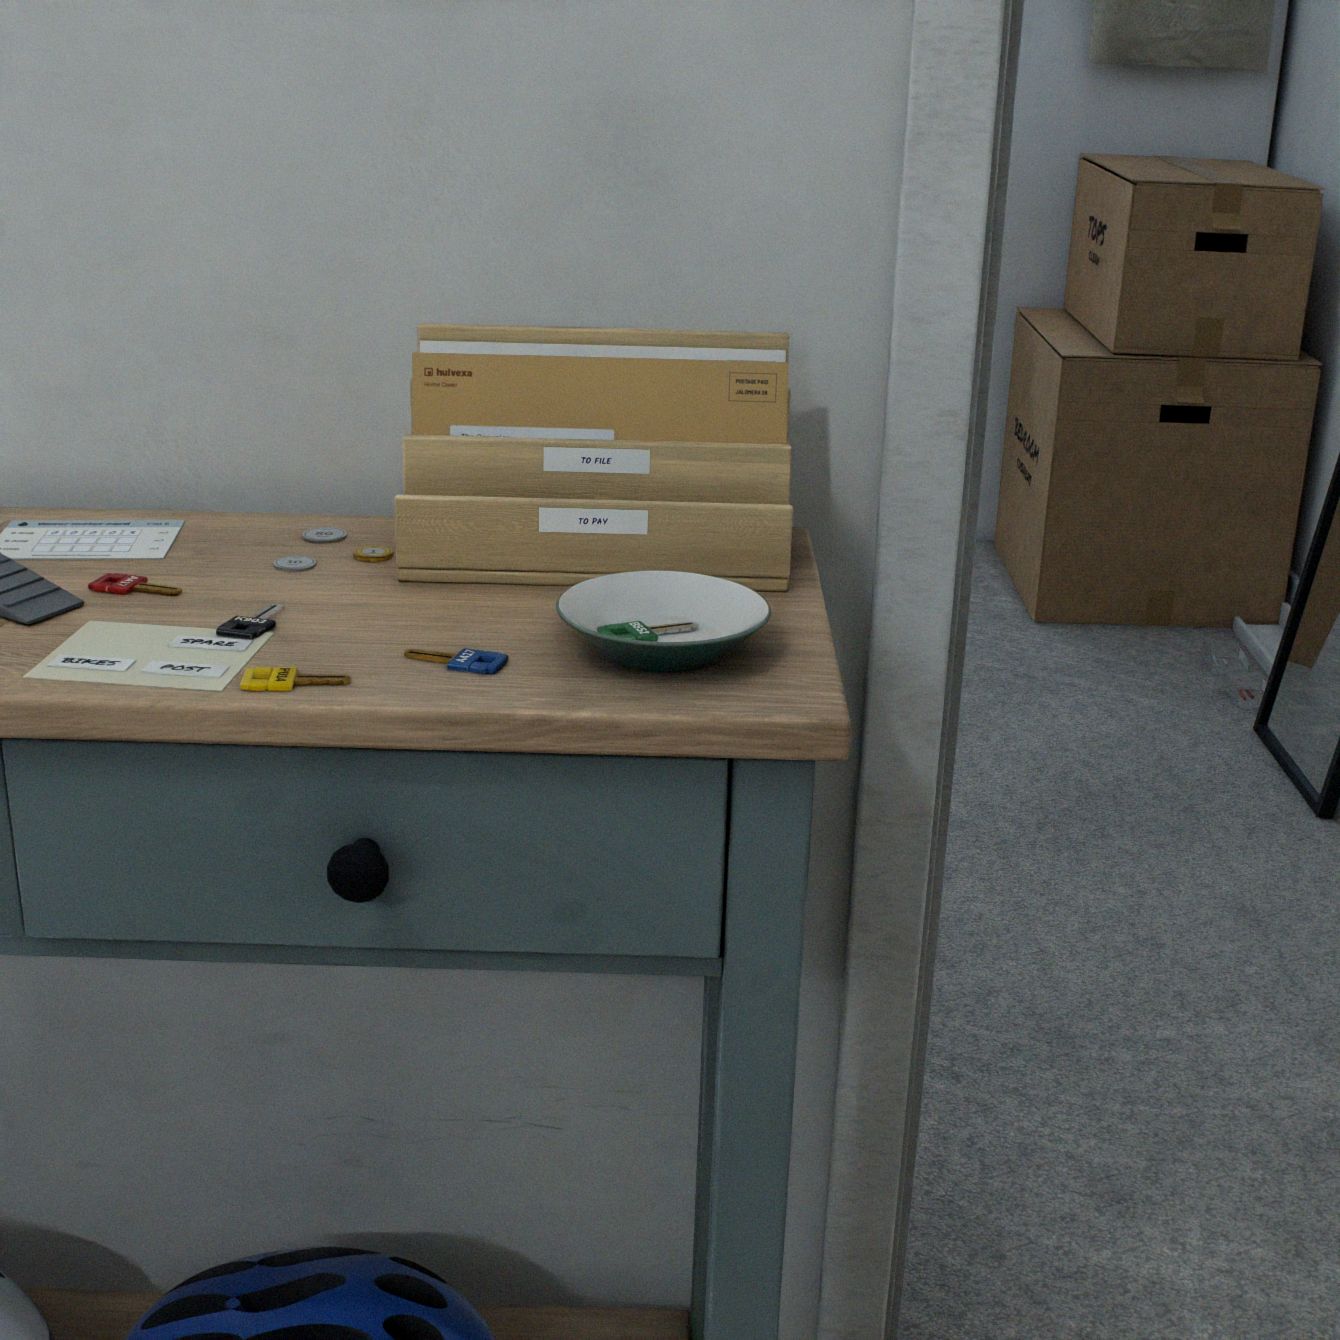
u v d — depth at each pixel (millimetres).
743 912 895
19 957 1278
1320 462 3219
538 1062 1305
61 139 1066
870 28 1038
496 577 1009
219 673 875
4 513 1114
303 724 847
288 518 1117
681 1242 1365
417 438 1015
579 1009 1288
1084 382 3157
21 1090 1321
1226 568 3282
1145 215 3058
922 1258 1688
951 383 1102
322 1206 1356
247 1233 1367
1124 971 2180
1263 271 3090
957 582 1165
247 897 893
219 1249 1373
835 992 1281
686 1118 1322
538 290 1098
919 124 1045
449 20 1039
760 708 855
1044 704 2960
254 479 1144
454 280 1096
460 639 930
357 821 877
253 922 899
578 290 1097
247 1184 1350
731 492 1025
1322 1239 1722
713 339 1062
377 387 1121
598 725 845
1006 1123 1889
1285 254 3079
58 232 1087
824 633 951
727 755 851
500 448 1017
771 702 862
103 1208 1360
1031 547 3365
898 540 1140
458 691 865
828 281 1094
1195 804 2621
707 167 1069
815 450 1133
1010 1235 1721
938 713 1184
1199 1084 1962
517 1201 1352
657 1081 1310
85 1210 1361
